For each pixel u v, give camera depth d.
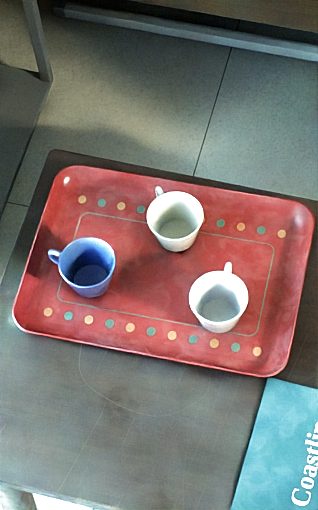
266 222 1.747
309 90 2.372
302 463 1.569
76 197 1.786
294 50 2.392
